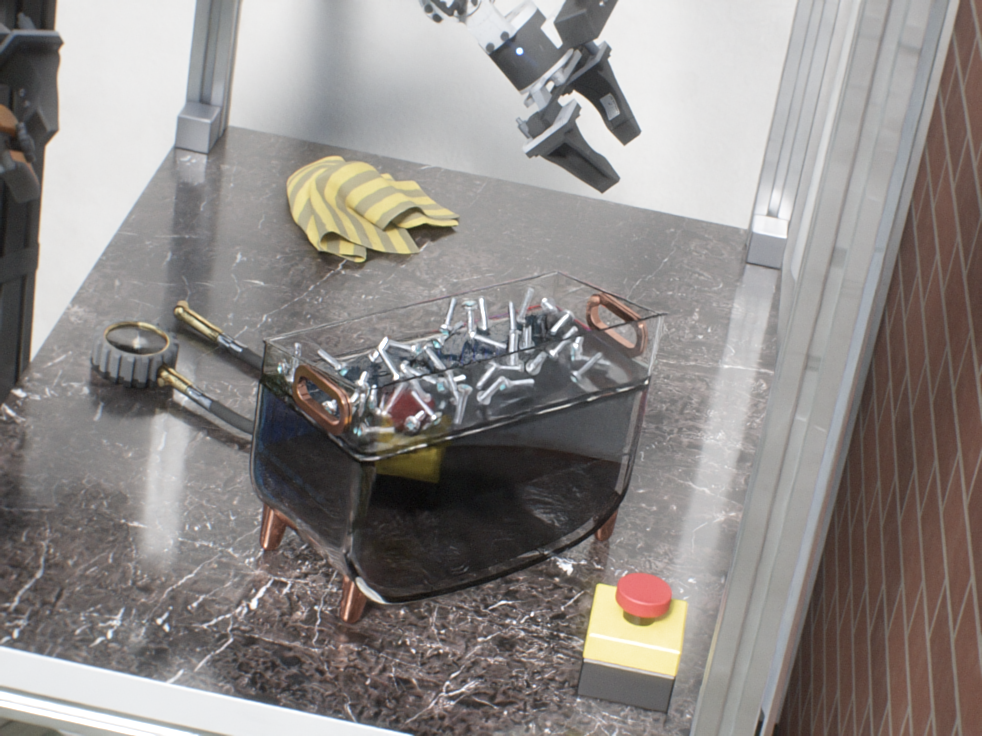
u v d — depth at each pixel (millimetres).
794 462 1588
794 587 1749
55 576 1801
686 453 2114
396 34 2777
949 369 2302
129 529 1871
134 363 2045
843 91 1463
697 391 2214
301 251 2325
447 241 2395
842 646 2686
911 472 2421
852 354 1656
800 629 3093
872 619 2498
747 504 1604
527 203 2502
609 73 2085
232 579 1837
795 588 1747
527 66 1990
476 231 2425
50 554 1825
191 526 1890
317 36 2787
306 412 1767
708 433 2151
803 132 2439
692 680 1823
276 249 2320
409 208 2397
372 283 2292
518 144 2826
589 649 1763
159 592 1806
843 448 2970
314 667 1759
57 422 1988
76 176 2892
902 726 2184
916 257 2675
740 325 2343
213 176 2436
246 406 2060
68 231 2926
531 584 1899
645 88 2782
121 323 2085
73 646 1731
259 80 2817
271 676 1741
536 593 1889
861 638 2551
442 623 1833
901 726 2190
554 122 1953
